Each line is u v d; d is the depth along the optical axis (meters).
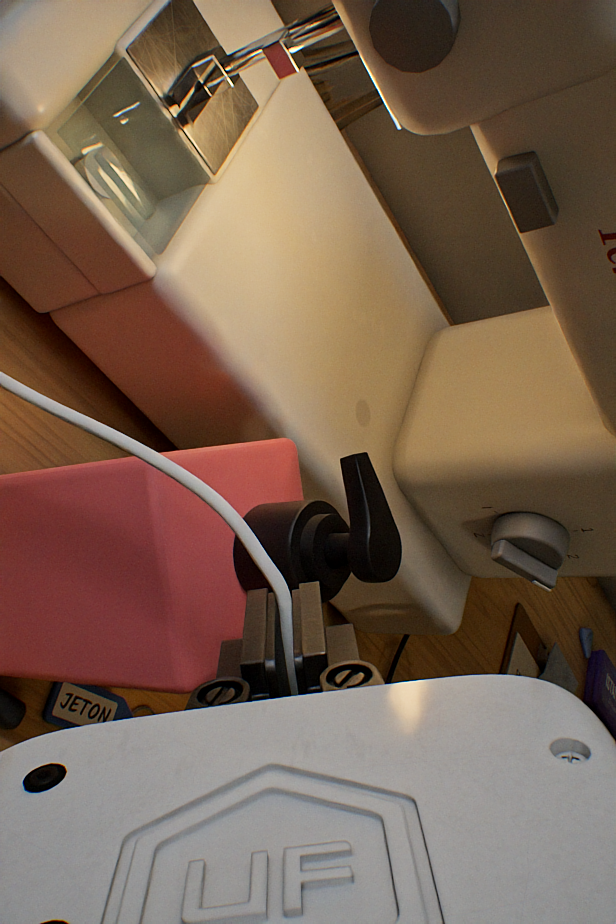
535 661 0.812
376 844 0.096
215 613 0.260
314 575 0.253
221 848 0.099
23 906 0.093
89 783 0.114
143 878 0.094
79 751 0.122
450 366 0.468
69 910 0.091
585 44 0.231
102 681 0.272
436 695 0.125
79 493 0.268
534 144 0.267
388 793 0.105
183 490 0.256
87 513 0.267
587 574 0.466
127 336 0.351
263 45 0.322
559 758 0.111
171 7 0.333
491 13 0.232
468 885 0.088
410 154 0.614
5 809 0.111
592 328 0.324
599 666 0.939
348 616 0.522
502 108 0.259
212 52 0.332
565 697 0.122
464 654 0.689
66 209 0.300
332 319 0.413
